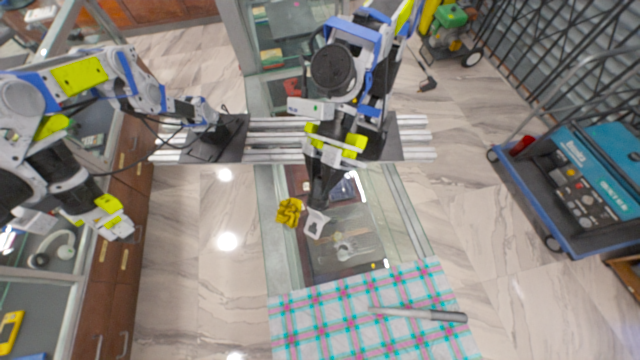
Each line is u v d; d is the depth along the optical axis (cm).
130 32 289.8
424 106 223.8
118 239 41.4
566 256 157.3
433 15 234.0
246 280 157.2
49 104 32.9
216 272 160.2
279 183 140.5
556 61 203.5
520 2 221.8
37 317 111.7
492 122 212.0
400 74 245.6
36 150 31.8
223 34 290.2
